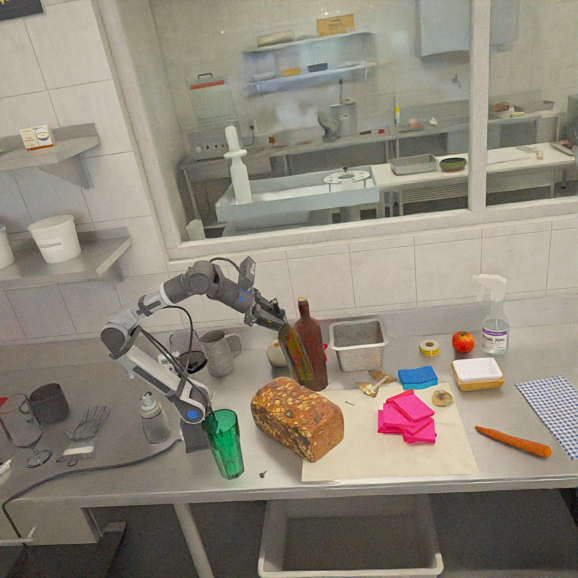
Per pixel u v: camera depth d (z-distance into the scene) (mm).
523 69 5041
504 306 1565
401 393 1284
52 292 1698
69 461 1349
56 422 1520
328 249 1545
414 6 4867
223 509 1990
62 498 1242
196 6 5018
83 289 1683
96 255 1458
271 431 1297
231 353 1613
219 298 1128
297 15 4983
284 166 5079
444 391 1321
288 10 4969
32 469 1348
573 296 1532
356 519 1852
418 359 1526
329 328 1578
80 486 1264
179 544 1877
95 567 1842
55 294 1700
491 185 5224
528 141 5352
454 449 1185
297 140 5404
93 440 1410
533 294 1559
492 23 4607
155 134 4841
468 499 1861
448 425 1258
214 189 5876
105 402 1575
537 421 1226
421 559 1676
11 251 1516
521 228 1466
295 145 5149
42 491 1269
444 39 4698
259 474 1197
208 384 1576
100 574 1813
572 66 4995
